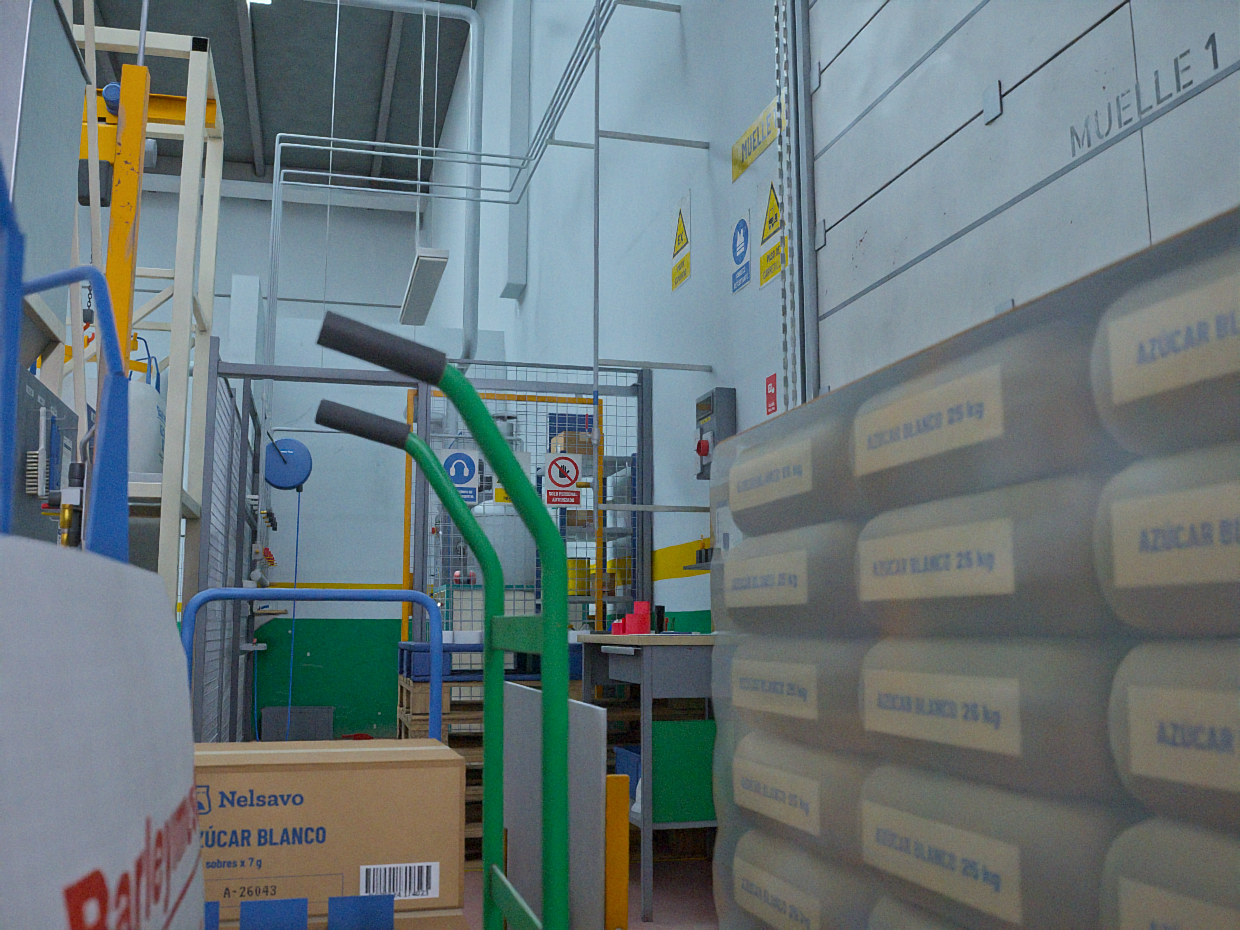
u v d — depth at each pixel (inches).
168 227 749.46
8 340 25.30
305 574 386.51
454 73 609.67
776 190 167.52
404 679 190.99
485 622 56.64
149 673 31.75
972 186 111.60
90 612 25.77
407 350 41.36
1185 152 83.22
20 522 139.26
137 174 109.29
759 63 176.09
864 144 134.70
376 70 605.33
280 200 317.49
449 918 73.49
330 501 391.88
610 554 254.81
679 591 205.87
